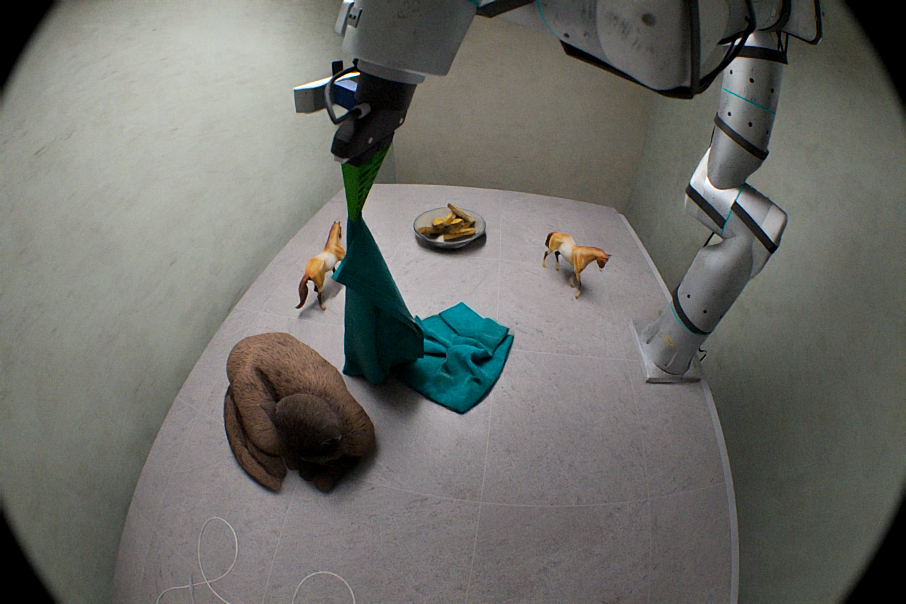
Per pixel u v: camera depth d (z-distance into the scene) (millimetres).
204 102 447
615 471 402
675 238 1161
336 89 206
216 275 657
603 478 396
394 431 475
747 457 488
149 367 429
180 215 492
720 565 205
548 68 1292
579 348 602
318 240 917
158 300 459
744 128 216
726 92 215
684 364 501
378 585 281
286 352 444
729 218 313
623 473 396
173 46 264
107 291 305
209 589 196
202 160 515
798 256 399
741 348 652
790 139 340
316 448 343
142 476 302
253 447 393
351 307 416
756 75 145
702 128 825
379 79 185
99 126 181
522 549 325
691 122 899
